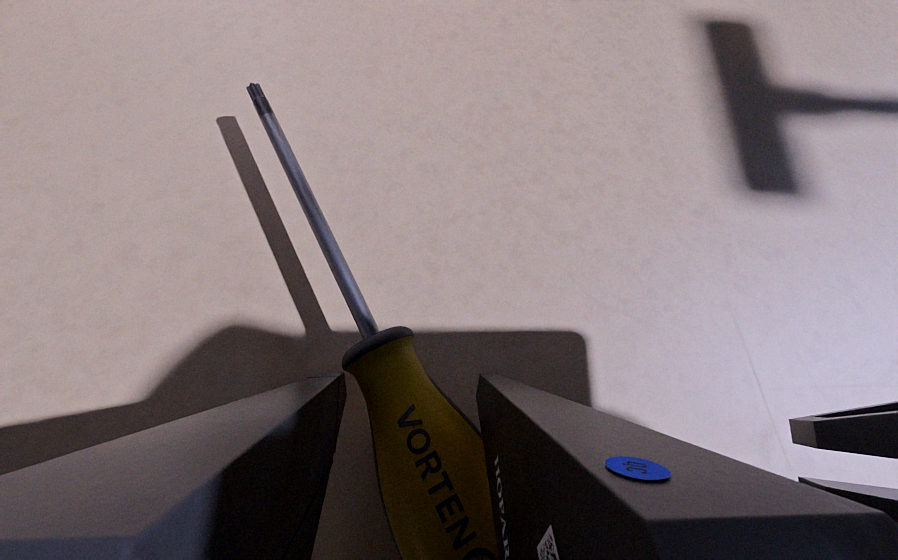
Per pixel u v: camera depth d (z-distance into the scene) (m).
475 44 0.199
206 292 0.147
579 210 0.171
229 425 0.060
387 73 0.188
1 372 0.133
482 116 0.184
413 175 0.171
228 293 0.147
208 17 0.192
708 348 0.154
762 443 0.143
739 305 0.161
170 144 0.167
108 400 0.132
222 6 0.195
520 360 0.147
